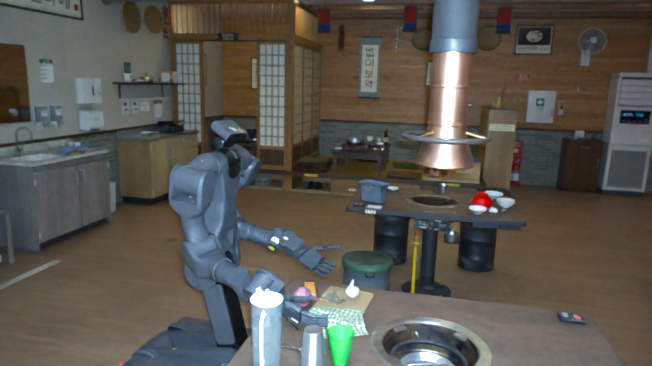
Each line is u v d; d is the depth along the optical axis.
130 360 2.040
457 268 4.193
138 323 3.104
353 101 8.367
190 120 7.128
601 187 7.426
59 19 4.941
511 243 4.910
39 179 4.233
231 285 1.593
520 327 1.715
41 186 4.260
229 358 1.989
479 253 4.090
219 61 8.643
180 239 4.762
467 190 6.984
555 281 3.965
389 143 7.848
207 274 1.725
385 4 6.757
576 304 3.549
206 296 2.013
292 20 6.477
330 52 8.292
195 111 7.081
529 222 5.704
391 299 1.912
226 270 1.650
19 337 2.898
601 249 4.798
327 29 6.066
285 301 1.502
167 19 6.788
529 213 6.119
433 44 1.363
